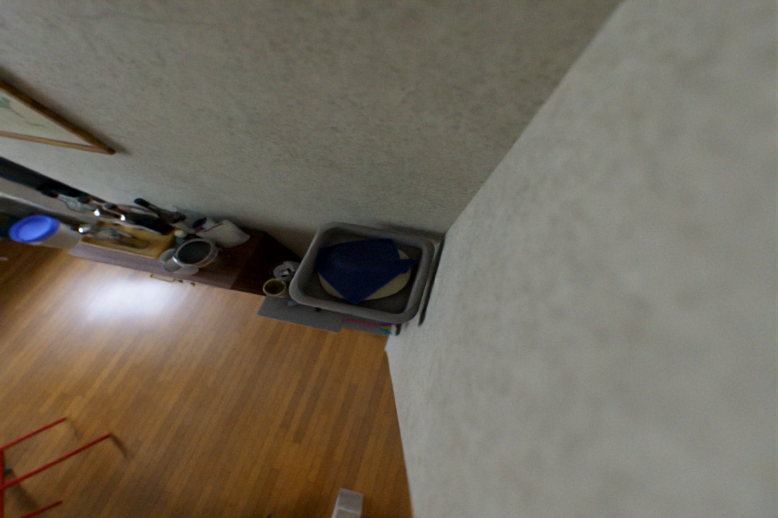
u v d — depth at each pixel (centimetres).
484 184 45.7
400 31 24.9
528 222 23.0
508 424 16.2
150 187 88.6
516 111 30.7
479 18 22.6
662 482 7.8
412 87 30.5
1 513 119.6
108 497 140.7
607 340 11.3
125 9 28.4
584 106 20.1
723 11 11.1
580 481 10.4
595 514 9.4
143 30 30.5
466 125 34.3
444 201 55.6
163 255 103.9
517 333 18.7
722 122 9.6
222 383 164.5
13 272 198.3
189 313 184.0
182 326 180.1
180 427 154.5
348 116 37.1
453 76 28.1
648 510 7.9
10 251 206.2
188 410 158.2
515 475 14.1
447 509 20.2
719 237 8.5
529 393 15.2
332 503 139.2
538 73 26.0
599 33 21.7
